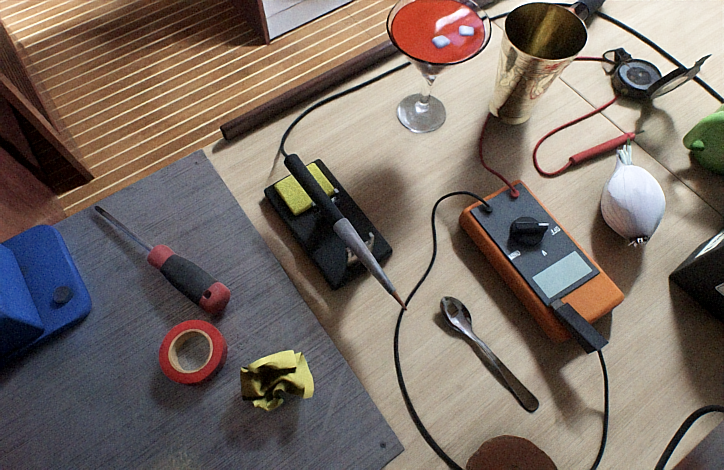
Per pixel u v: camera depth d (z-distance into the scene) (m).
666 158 0.564
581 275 0.464
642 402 0.442
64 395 0.444
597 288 0.461
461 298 0.488
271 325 0.473
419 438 0.429
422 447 0.426
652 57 0.636
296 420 0.434
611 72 0.624
